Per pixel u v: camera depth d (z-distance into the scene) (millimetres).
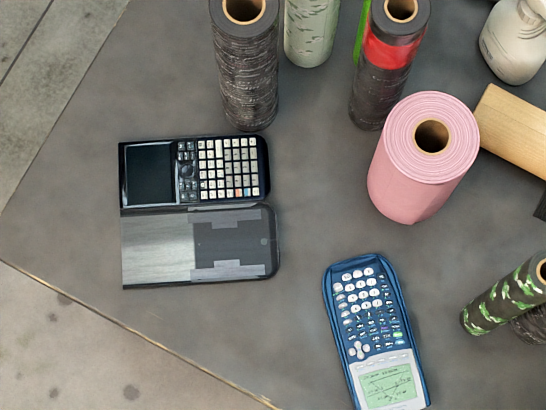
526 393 1189
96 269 1221
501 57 1221
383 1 975
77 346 2078
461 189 1243
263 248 1225
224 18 971
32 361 2071
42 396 2056
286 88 1272
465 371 1194
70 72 2209
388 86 1103
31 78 2206
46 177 1247
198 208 1227
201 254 1223
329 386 1191
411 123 1063
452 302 1212
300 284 1217
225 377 1193
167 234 1229
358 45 1220
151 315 1209
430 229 1232
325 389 1190
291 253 1226
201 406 2051
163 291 1215
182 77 1275
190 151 1240
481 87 1272
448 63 1279
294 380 1192
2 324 2088
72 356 2073
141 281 1216
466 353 1199
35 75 2207
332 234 1231
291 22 1166
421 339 1203
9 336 2082
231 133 1259
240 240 1227
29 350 2076
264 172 1235
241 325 1206
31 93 2198
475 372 1194
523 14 1133
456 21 1292
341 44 1285
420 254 1225
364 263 1204
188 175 1233
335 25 1194
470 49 1283
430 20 1292
